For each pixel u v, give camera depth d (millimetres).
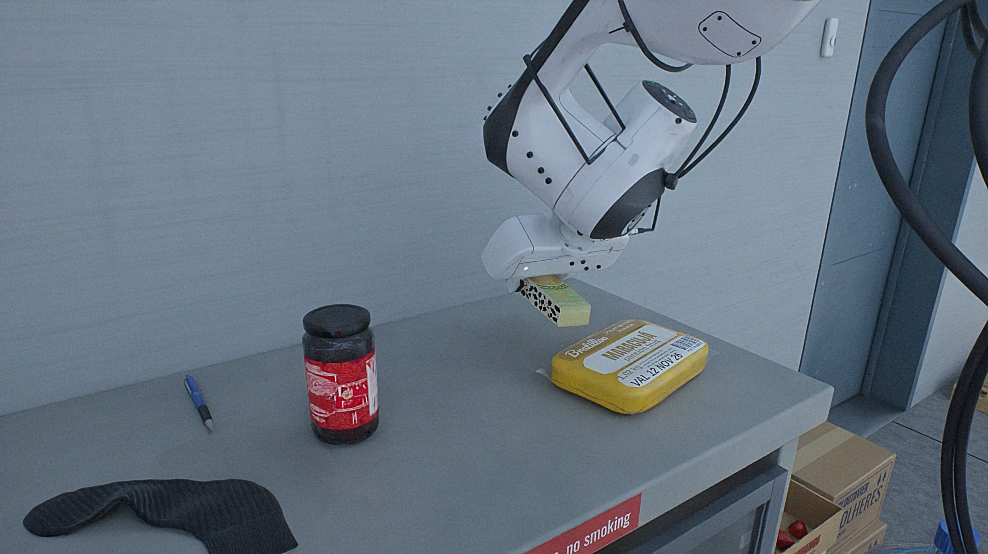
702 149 1226
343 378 601
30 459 606
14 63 602
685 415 693
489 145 610
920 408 2365
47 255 665
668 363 727
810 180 1485
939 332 2311
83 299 696
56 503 538
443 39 851
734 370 794
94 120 653
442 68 862
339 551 499
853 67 1450
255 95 737
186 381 741
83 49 630
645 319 947
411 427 667
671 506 616
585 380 704
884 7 1749
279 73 744
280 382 756
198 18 680
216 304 782
